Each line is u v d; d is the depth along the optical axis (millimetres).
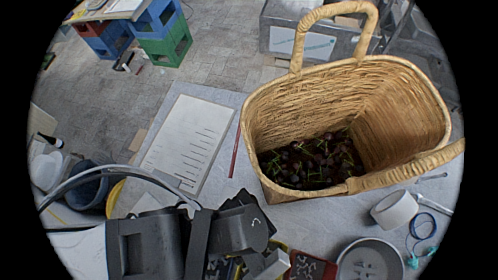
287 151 537
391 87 365
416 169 145
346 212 494
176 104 663
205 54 1909
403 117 359
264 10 1427
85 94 1866
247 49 1889
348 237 470
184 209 238
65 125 1739
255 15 2091
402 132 369
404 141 369
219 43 1954
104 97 1819
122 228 176
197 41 1996
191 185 551
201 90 682
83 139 1652
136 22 1482
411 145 350
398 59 308
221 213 240
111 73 1941
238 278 452
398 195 451
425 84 296
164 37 1550
